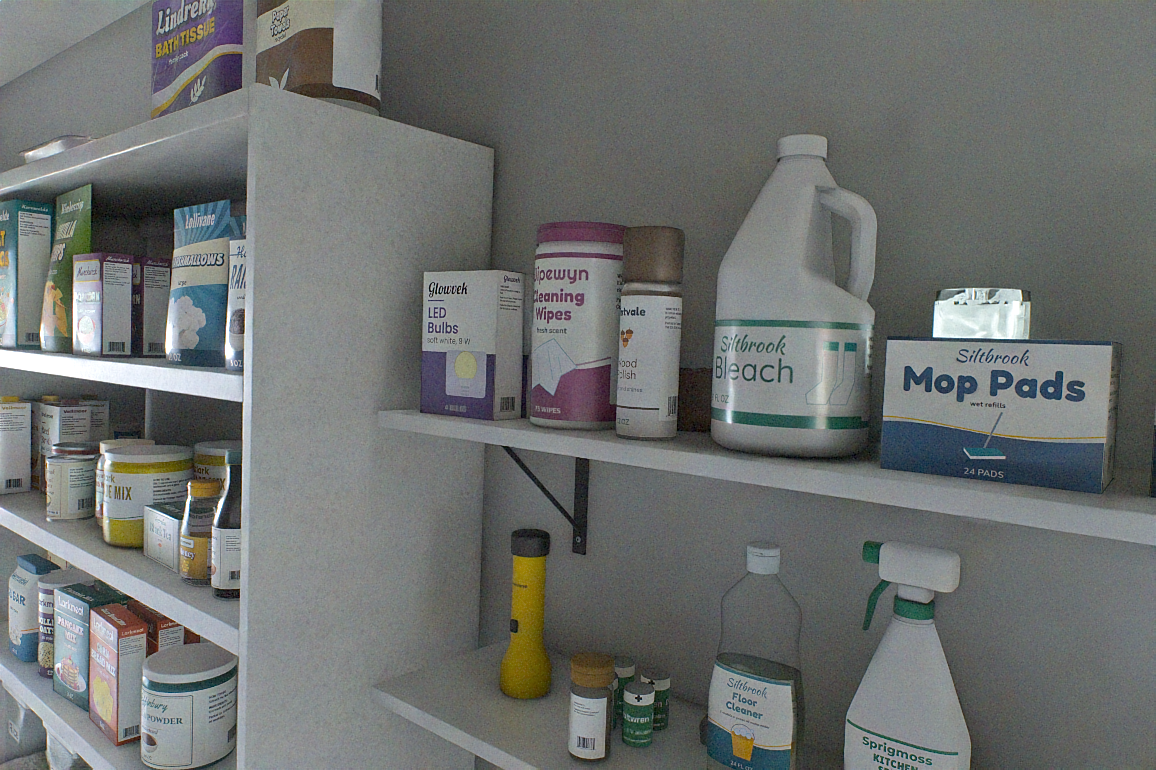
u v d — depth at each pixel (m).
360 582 1.074
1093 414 0.569
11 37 2.288
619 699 0.960
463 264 1.174
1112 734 0.726
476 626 1.236
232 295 1.071
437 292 0.983
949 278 0.810
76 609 1.414
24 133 2.615
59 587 1.470
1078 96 0.737
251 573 0.958
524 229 1.186
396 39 1.374
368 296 1.057
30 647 1.593
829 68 0.887
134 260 1.400
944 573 0.691
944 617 0.817
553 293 0.862
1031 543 0.766
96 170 1.386
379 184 1.059
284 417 0.978
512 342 0.953
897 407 0.647
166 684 1.203
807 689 0.912
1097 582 0.732
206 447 1.420
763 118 0.938
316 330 1.003
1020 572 0.772
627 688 0.896
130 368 1.166
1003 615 0.782
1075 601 0.743
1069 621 0.746
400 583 1.123
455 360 0.967
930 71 0.819
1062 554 0.749
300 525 1.003
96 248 1.908
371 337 1.064
